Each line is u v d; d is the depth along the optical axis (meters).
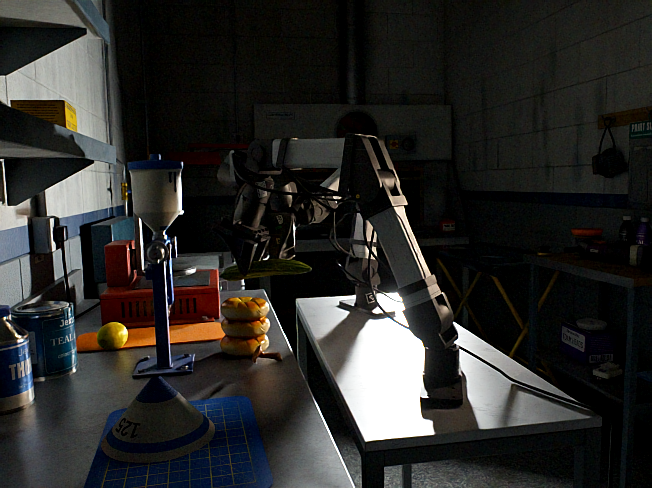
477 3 4.018
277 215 1.254
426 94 4.646
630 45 2.561
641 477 2.260
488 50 3.894
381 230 0.988
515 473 2.327
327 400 3.170
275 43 4.353
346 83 4.300
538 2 3.269
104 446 0.730
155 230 1.067
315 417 0.831
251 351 1.123
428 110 4.412
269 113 4.162
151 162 1.017
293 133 4.214
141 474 0.669
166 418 0.731
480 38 4.001
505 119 3.711
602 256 2.416
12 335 0.866
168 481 0.652
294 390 0.942
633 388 2.065
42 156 1.116
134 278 1.587
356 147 0.974
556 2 3.098
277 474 0.669
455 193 4.414
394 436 0.780
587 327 2.563
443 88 4.670
